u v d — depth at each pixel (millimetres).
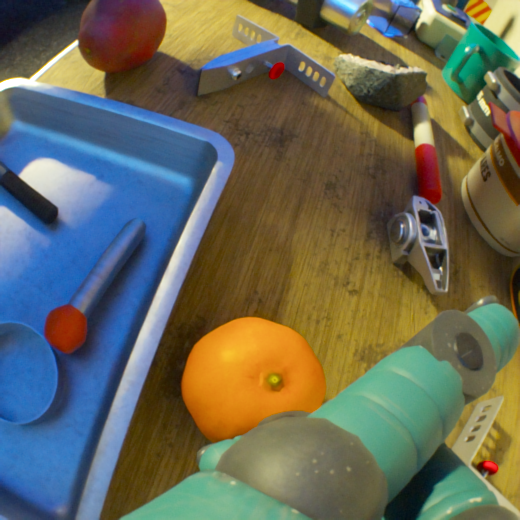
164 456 150
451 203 282
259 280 207
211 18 337
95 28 206
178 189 219
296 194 242
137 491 138
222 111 265
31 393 144
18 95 196
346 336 203
